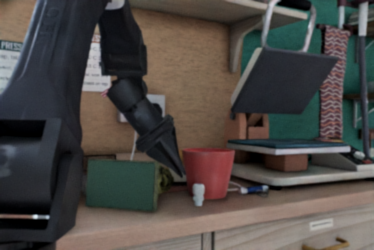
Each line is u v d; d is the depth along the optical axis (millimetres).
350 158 959
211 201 694
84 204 653
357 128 1678
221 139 1281
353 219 831
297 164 913
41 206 260
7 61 925
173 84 1176
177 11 1130
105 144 1065
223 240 641
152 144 636
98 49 1044
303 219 745
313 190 820
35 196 256
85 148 1035
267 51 838
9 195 256
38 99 286
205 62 1237
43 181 254
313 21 961
